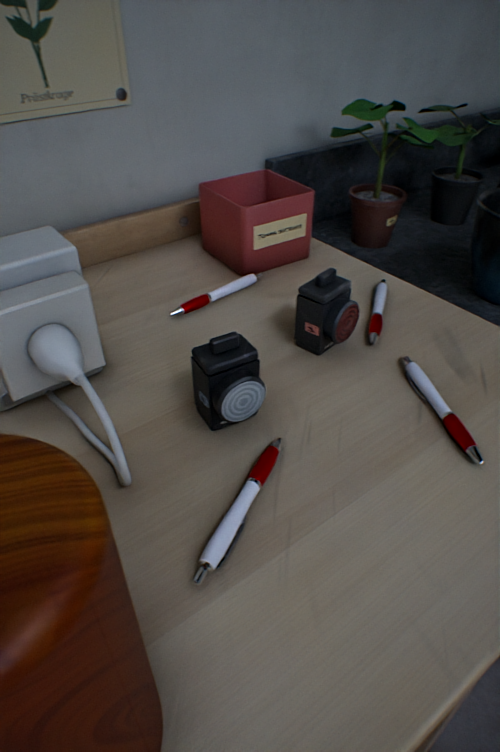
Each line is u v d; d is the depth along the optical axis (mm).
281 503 376
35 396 465
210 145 717
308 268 669
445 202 860
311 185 843
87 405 460
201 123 692
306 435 430
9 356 388
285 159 783
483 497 379
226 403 400
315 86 776
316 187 852
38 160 591
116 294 617
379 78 846
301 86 760
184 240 739
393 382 485
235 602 317
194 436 430
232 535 344
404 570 333
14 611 133
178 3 597
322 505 374
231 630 303
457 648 294
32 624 132
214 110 694
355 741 258
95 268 671
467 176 873
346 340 540
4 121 548
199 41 635
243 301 603
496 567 334
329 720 266
